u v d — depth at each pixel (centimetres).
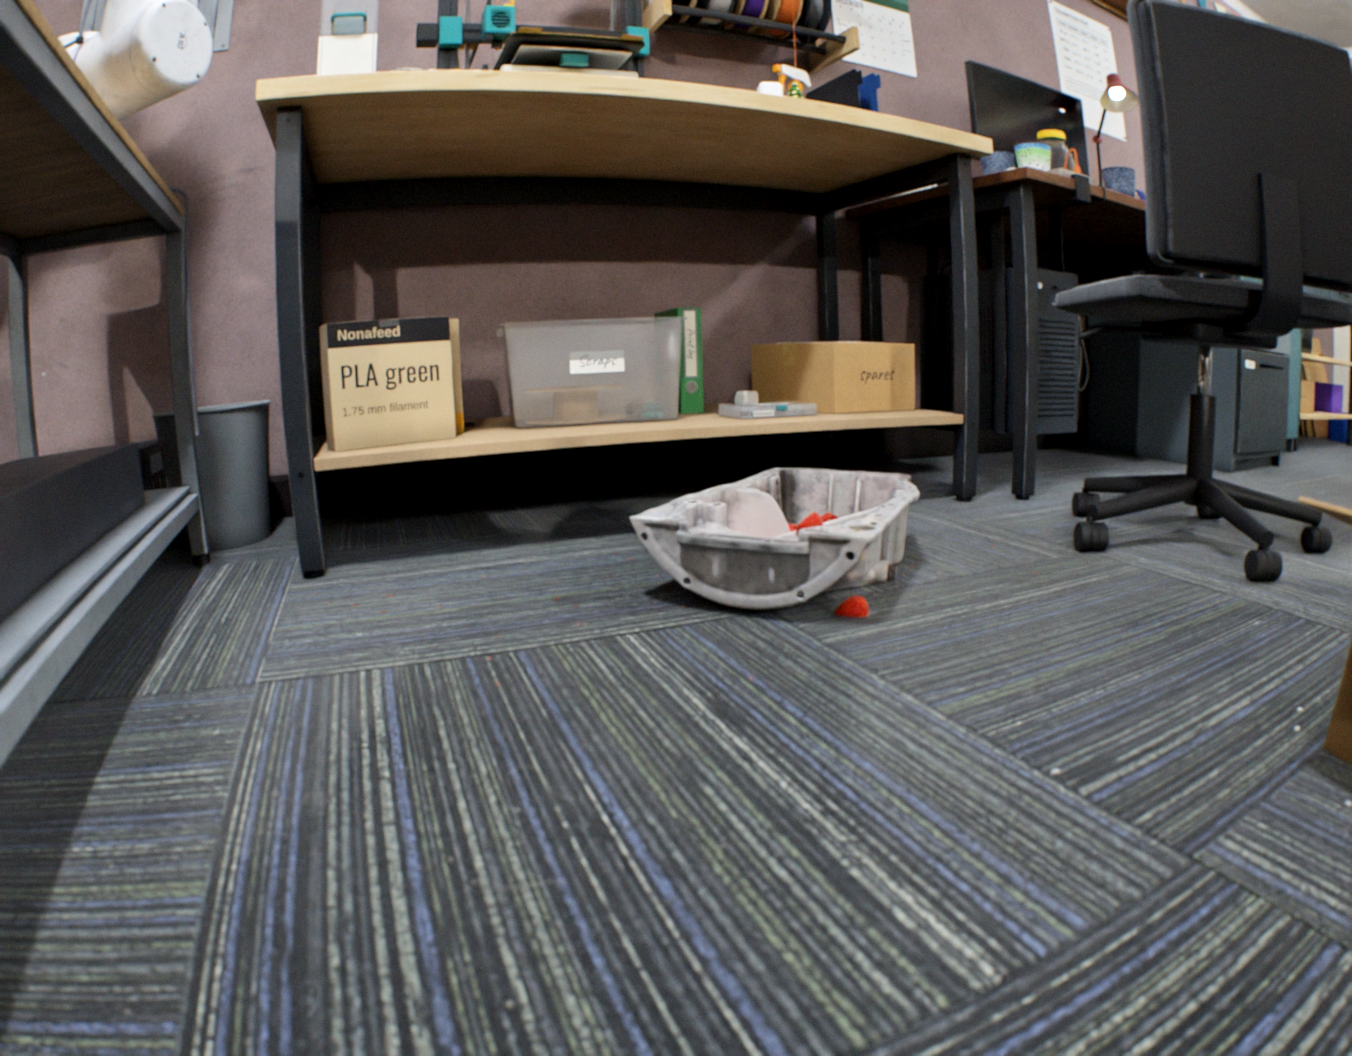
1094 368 241.6
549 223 176.8
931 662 76.6
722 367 199.8
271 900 41.4
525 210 174.2
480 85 104.7
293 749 61.5
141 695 70.8
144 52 76.2
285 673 78.3
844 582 101.7
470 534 143.6
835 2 188.1
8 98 48.2
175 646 85.6
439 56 129.7
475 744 63.5
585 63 117.8
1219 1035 25.0
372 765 59.5
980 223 196.0
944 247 209.0
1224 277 96.5
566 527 146.8
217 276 152.5
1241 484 173.4
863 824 49.7
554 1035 32.3
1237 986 27.7
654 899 43.2
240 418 134.2
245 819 50.2
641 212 183.9
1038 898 39.3
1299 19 246.3
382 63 154.0
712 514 103.0
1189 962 30.7
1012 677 71.1
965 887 41.5
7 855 40.5
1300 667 63.5
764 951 38.1
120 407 150.0
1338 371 419.1
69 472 70.3
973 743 59.2
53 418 144.0
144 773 55.2
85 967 32.0
